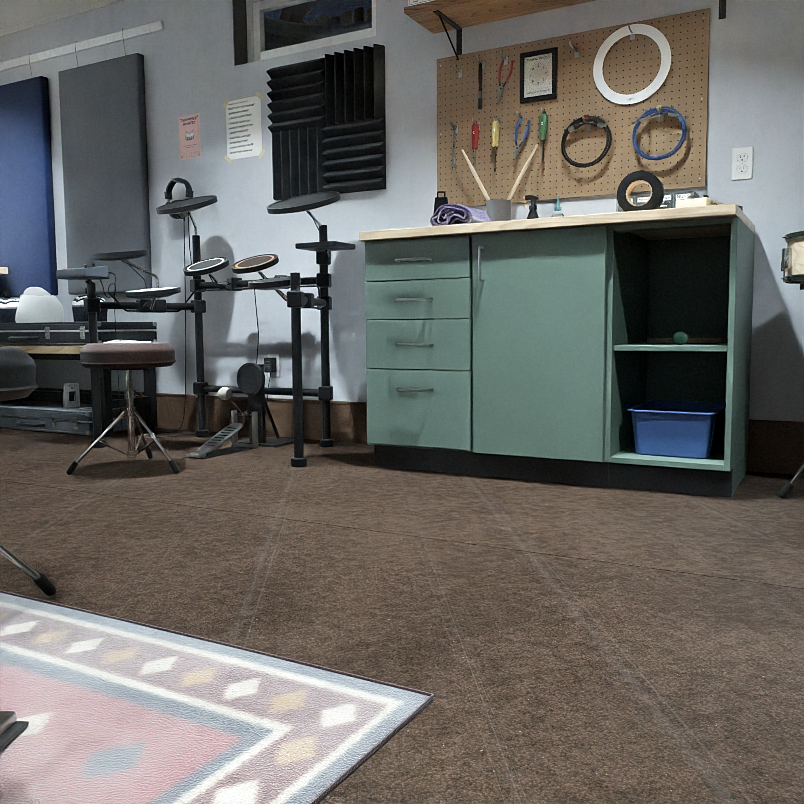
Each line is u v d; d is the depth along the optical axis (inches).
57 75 175.05
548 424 103.92
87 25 169.37
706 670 48.36
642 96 115.63
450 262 108.70
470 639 53.44
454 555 73.06
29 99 177.01
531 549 74.82
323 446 139.43
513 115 125.59
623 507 91.74
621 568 68.76
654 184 98.14
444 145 131.68
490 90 127.07
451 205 108.52
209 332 160.20
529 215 122.44
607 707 43.78
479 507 92.33
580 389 101.48
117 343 114.63
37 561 72.24
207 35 154.12
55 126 176.71
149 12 160.73
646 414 101.21
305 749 39.24
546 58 121.82
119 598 62.14
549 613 58.15
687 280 114.80
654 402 114.58
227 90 152.91
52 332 158.02
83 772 37.38
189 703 44.15
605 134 119.01
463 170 130.43
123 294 170.94
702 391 115.09
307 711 43.11
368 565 70.21
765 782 36.50
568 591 62.92
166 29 158.95
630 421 110.46
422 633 54.55
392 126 136.53
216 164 155.72
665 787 36.17
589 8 119.05
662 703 44.19
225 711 43.19
